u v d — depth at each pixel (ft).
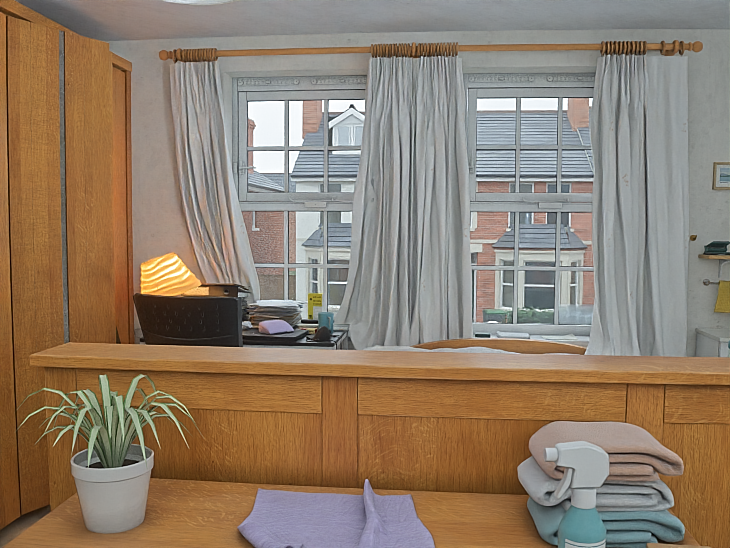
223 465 4.555
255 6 11.163
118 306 12.687
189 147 12.919
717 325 12.428
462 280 12.775
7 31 9.183
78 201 10.312
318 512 3.978
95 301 10.656
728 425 4.206
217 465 4.559
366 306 13.139
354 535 3.692
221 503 4.118
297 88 13.442
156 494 4.241
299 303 12.776
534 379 4.216
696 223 12.347
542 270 13.232
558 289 13.213
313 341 11.191
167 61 13.133
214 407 4.523
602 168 12.322
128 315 13.112
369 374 4.318
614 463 3.582
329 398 4.439
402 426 4.414
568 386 4.280
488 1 10.843
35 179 9.667
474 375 4.252
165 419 4.574
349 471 4.458
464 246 12.242
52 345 10.014
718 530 4.255
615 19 11.664
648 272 12.282
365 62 12.755
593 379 4.180
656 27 12.076
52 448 4.662
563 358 4.543
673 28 12.109
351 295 13.362
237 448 4.537
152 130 13.254
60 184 10.028
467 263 12.258
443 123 12.248
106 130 10.702
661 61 11.882
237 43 12.973
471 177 13.249
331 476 4.473
